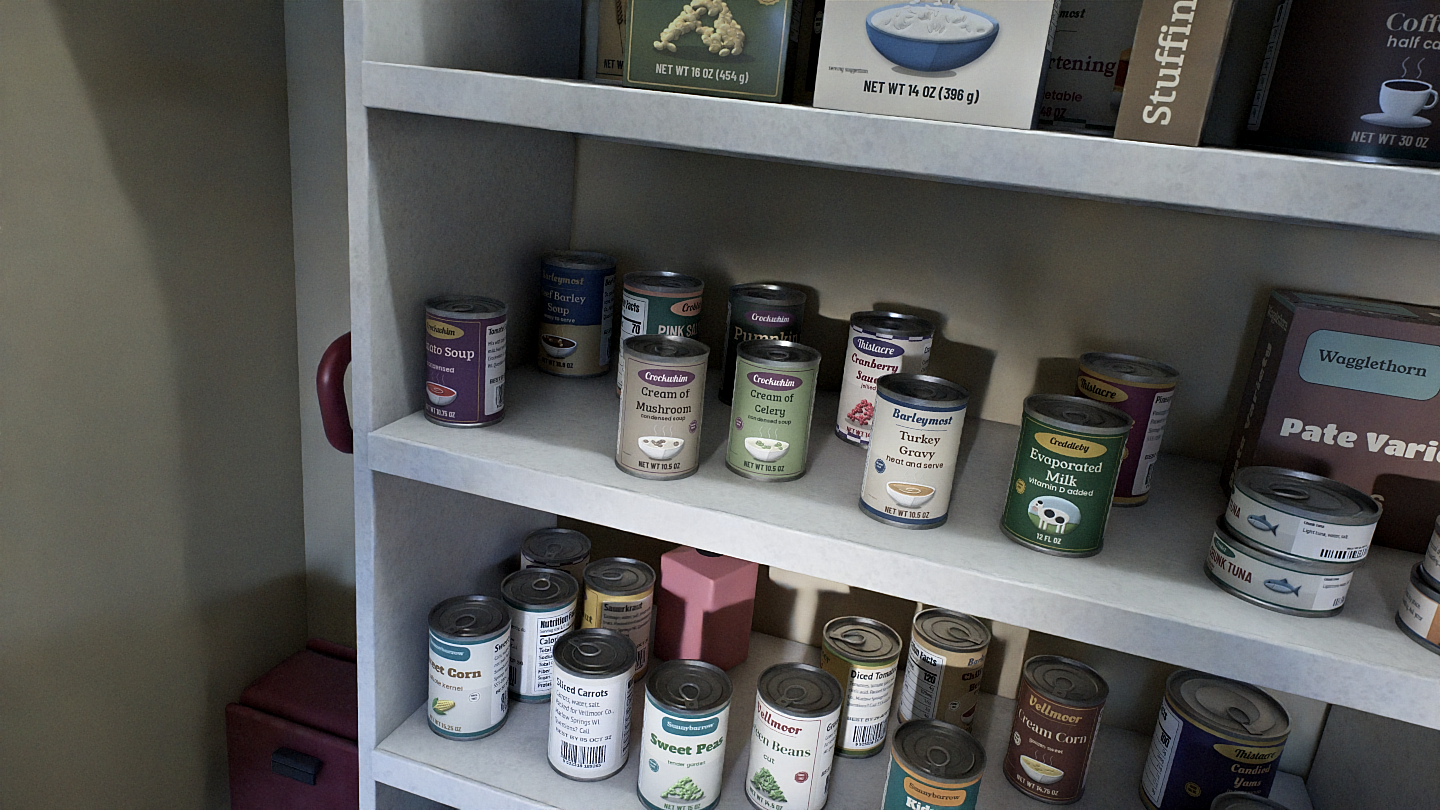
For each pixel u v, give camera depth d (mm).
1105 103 760
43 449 958
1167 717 899
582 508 752
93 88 939
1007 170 591
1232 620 636
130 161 989
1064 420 694
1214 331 913
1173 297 917
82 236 955
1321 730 978
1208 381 926
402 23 749
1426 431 747
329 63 1141
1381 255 856
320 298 1233
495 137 901
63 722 1039
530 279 1014
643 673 1042
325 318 1239
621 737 887
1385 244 853
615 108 660
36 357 934
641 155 1048
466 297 862
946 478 720
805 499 757
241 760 1168
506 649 923
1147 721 1032
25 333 920
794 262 1024
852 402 881
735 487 766
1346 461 770
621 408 769
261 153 1148
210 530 1182
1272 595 653
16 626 967
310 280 1231
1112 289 932
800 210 1008
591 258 1020
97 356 995
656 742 833
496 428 839
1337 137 711
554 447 810
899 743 805
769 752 847
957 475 839
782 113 625
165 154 1026
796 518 721
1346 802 878
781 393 761
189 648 1186
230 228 1125
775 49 718
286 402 1264
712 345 1079
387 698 904
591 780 881
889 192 975
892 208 978
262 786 1168
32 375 934
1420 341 734
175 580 1145
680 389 746
